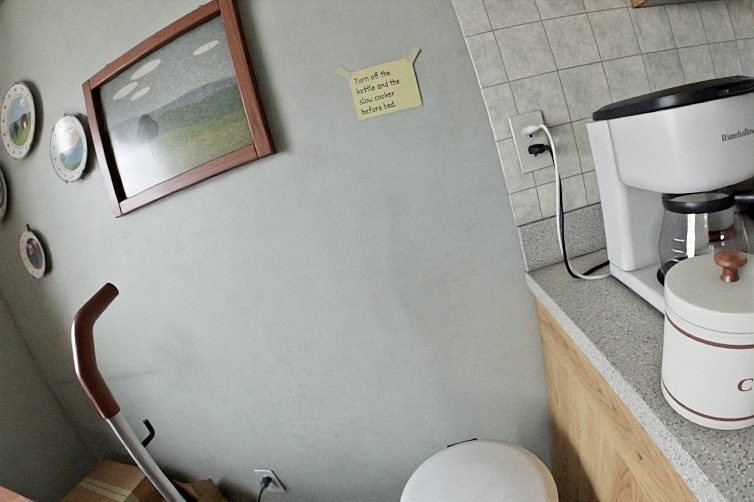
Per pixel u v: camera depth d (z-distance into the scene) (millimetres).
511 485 460
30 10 605
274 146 640
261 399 788
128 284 752
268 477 852
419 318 699
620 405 327
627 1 511
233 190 671
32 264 772
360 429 782
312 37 592
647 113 297
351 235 671
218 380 789
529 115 580
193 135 645
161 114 640
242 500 916
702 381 190
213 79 616
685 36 510
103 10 599
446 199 641
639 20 517
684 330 204
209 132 641
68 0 595
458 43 575
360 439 791
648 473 261
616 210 429
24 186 727
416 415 758
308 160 646
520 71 569
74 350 349
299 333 731
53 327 834
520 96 579
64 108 662
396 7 568
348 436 791
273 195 666
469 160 621
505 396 728
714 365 179
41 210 737
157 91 629
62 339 840
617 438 341
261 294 718
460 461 550
